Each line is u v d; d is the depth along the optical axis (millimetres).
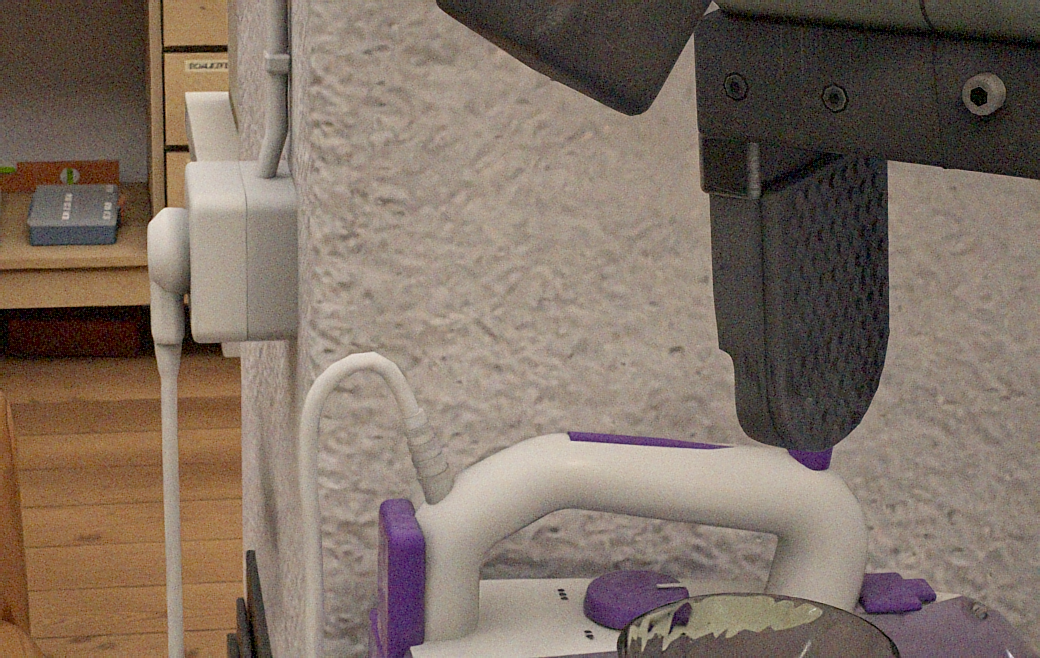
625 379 975
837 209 409
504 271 952
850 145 372
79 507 3425
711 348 977
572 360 969
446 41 918
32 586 3169
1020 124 353
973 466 1015
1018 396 1008
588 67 295
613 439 883
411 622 873
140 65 4268
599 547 998
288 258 1005
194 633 3049
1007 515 1026
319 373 957
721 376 982
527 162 939
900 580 931
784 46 373
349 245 937
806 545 898
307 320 965
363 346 952
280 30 1002
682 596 902
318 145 928
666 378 978
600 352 970
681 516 887
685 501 882
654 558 1004
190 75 3754
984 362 1001
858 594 914
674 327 972
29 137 4276
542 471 872
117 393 3874
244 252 1000
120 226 4010
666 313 969
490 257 949
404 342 954
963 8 352
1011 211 980
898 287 983
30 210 3956
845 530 897
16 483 2165
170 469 1058
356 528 976
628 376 975
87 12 4222
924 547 1024
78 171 4203
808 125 375
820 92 372
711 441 991
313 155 932
